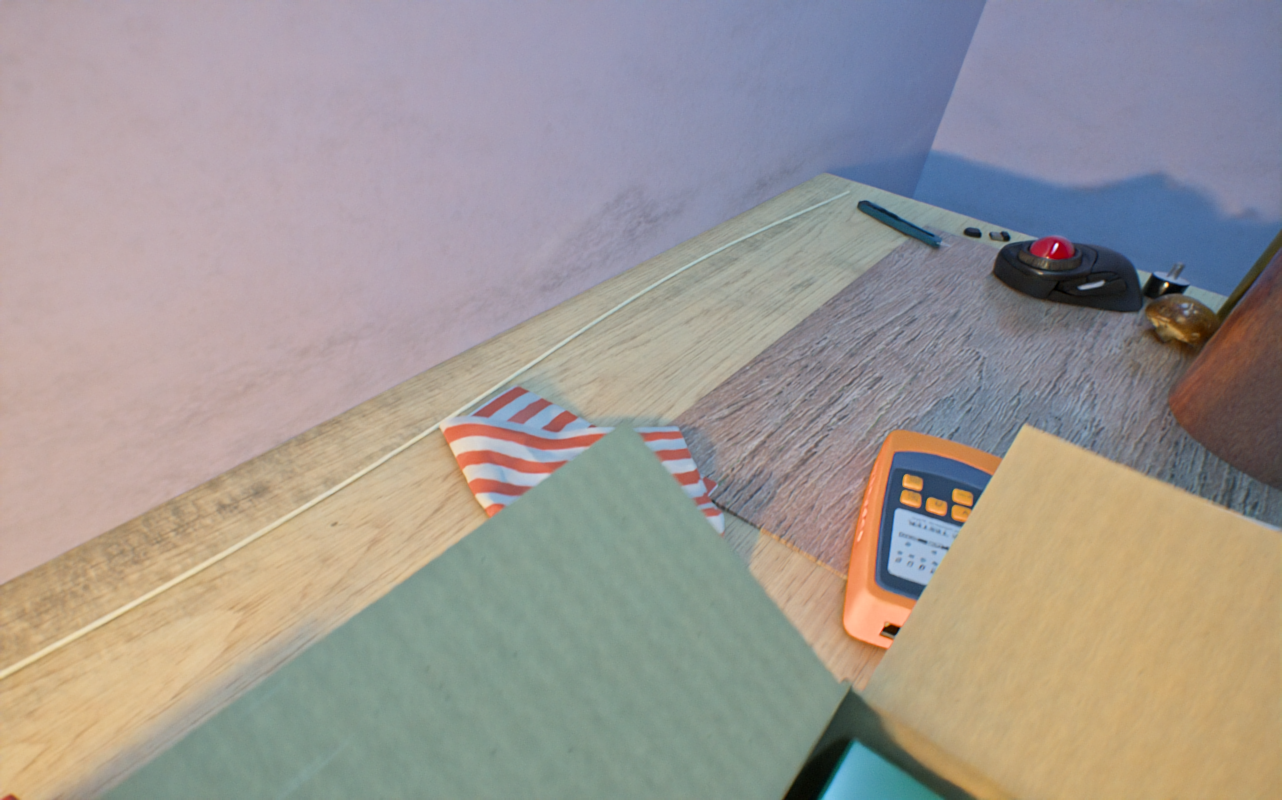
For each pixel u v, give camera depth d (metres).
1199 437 0.516
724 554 0.196
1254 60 0.985
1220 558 0.190
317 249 0.399
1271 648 0.179
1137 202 1.147
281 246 0.381
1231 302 0.620
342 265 0.418
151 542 0.376
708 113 0.650
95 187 0.300
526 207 0.519
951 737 0.190
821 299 0.653
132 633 0.333
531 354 0.544
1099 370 0.587
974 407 0.530
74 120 0.283
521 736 0.148
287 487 0.415
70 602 0.343
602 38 0.496
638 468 0.194
